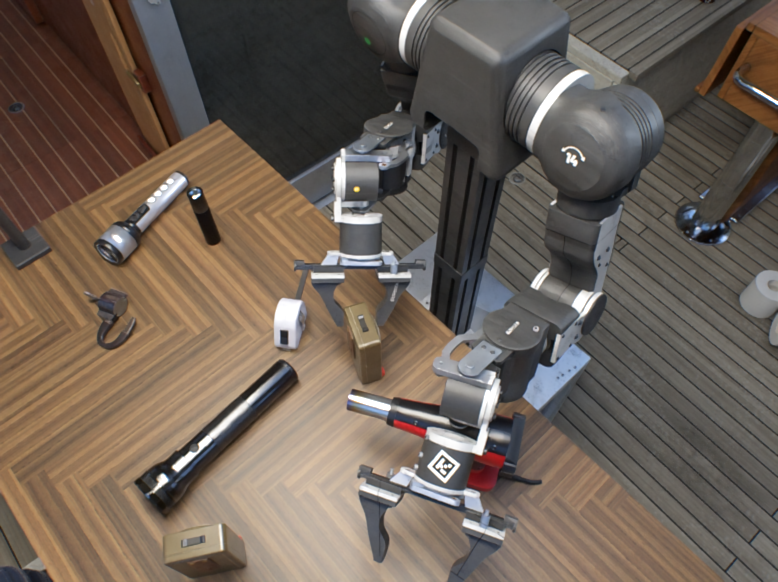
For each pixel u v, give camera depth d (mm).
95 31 1972
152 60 1378
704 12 1930
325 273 828
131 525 820
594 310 769
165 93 1453
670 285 1952
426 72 715
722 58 1581
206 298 998
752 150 1748
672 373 1799
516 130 677
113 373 931
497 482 848
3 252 1044
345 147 2035
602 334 1864
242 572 791
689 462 1667
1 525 1585
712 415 1734
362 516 826
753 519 1592
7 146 2258
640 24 1900
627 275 1971
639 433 1708
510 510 830
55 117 2332
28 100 2380
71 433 884
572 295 773
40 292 1004
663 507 1607
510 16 654
